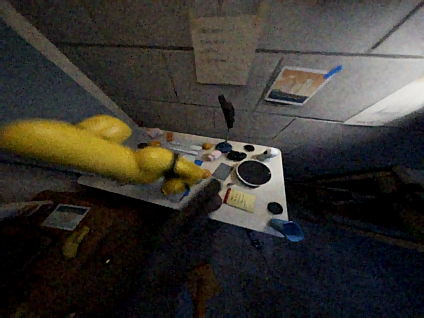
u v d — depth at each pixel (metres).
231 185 0.473
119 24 0.274
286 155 0.721
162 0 0.223
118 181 0.492
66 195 0.432
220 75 0.334
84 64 0.406
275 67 0.289
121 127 0.226
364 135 0.430
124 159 0.159
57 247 0.325
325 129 0.444
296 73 0.288
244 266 0.811
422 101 0.285
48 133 0.112
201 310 0.545
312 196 1.133
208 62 0.309
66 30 0.313
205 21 0.237
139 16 0.253
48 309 0.264
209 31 0.250
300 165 0.818
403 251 0.864
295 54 0.257
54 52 0.369
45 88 0.361
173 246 0.883
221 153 0.613
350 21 0.198
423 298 0.718
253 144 0.658
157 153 0.174
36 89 0.346
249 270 0.798
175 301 0.710
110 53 0.347
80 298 0.352
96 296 0.418
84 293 0.361
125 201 0.585
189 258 0.838
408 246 0.467
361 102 0.321
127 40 0.303
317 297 0.720
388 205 0.895
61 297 0.294
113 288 0.507
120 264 0.503
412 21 0.185
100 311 0.478
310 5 0.192
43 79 0.352
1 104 0.302
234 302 0.708
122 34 0.293
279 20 0.215
